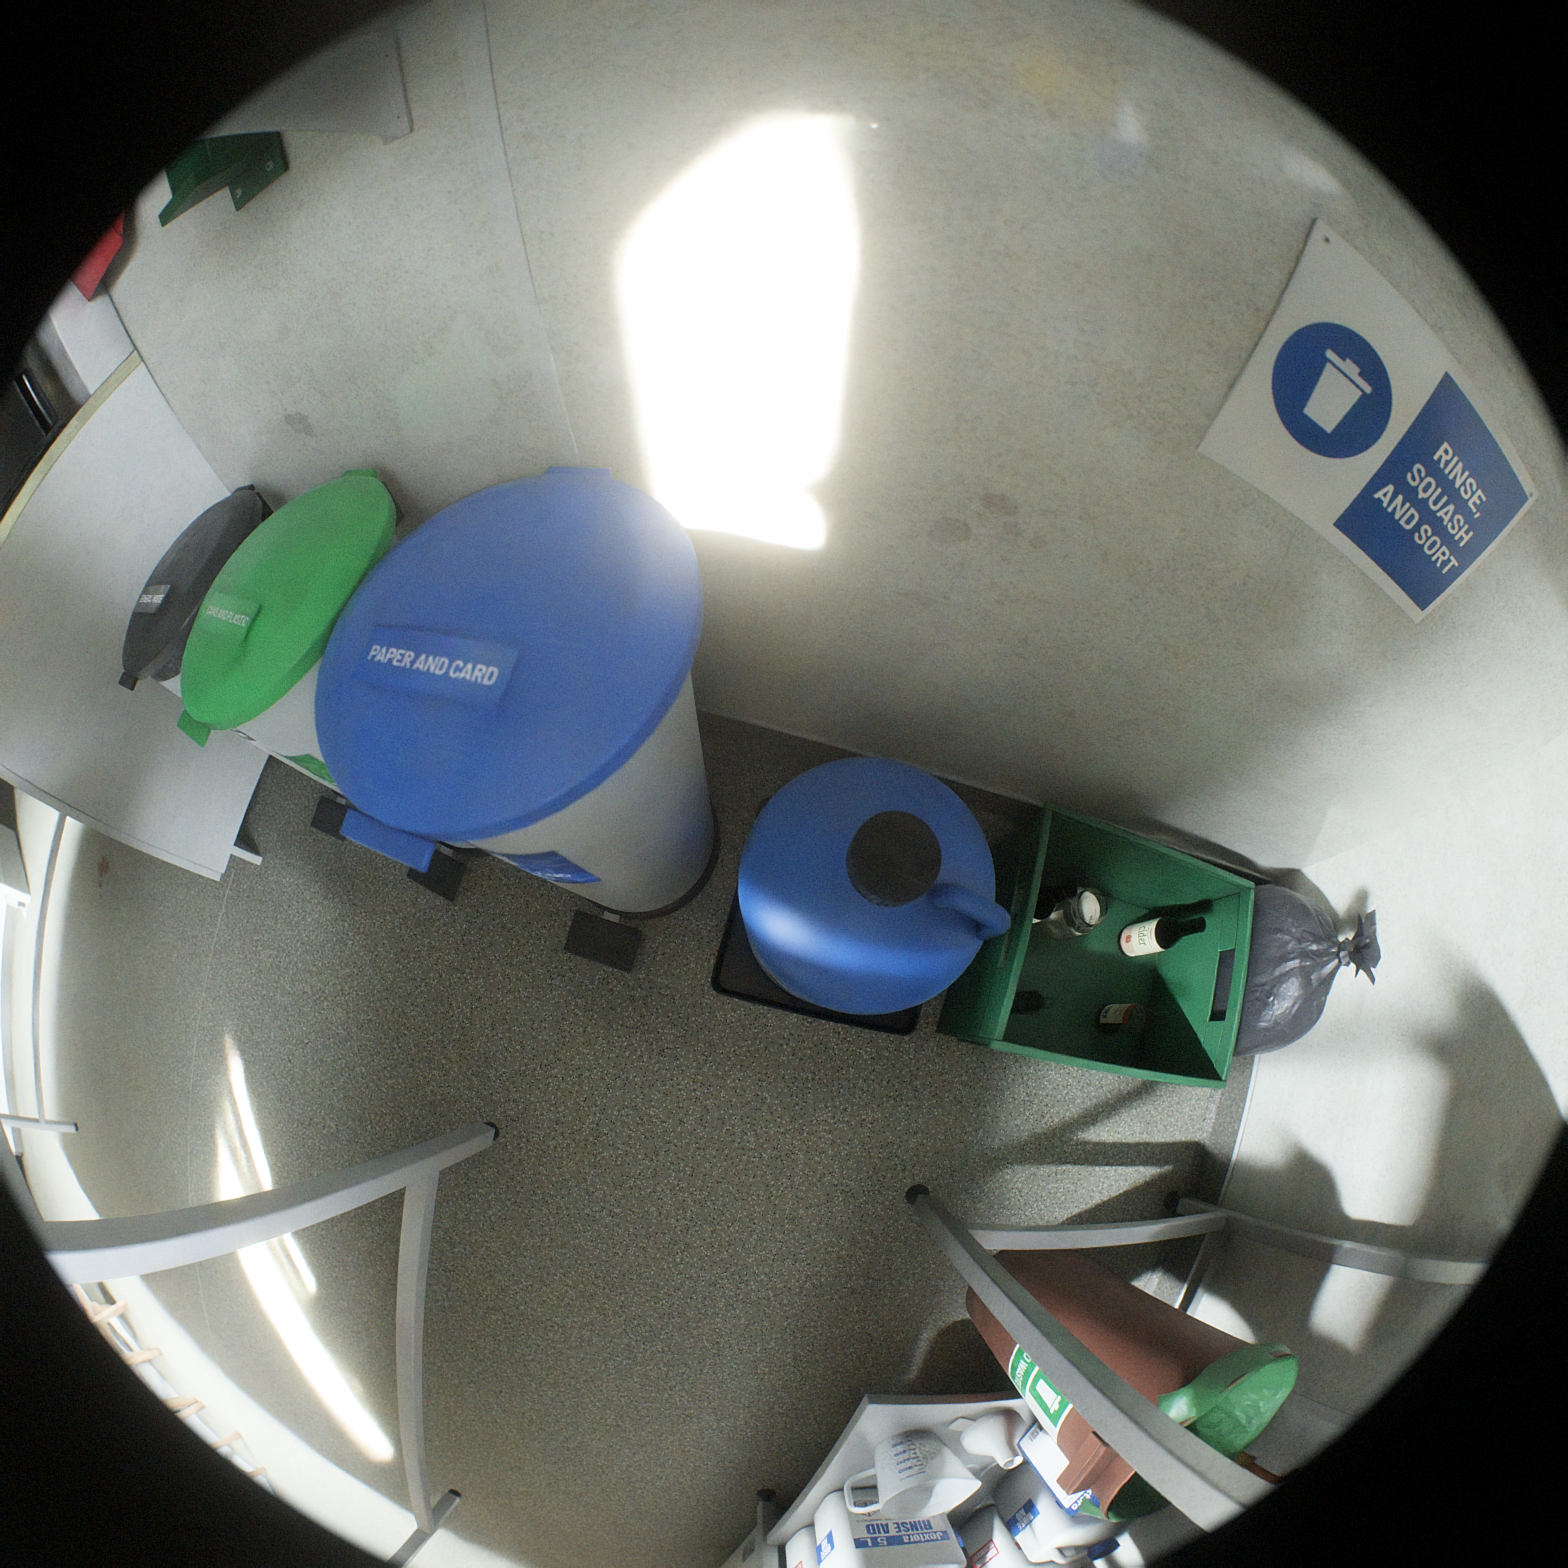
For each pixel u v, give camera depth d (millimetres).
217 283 153
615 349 313
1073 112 78
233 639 305
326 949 767
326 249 180
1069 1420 216
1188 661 421
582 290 263
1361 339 90
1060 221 150
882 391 306
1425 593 188
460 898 818
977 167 136
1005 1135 697
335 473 475
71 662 284
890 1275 612
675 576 330
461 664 286
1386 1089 309
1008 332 233
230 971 725
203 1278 368
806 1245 636
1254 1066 618
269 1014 707
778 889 505
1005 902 685
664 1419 474
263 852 824
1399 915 401
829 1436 461
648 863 553
